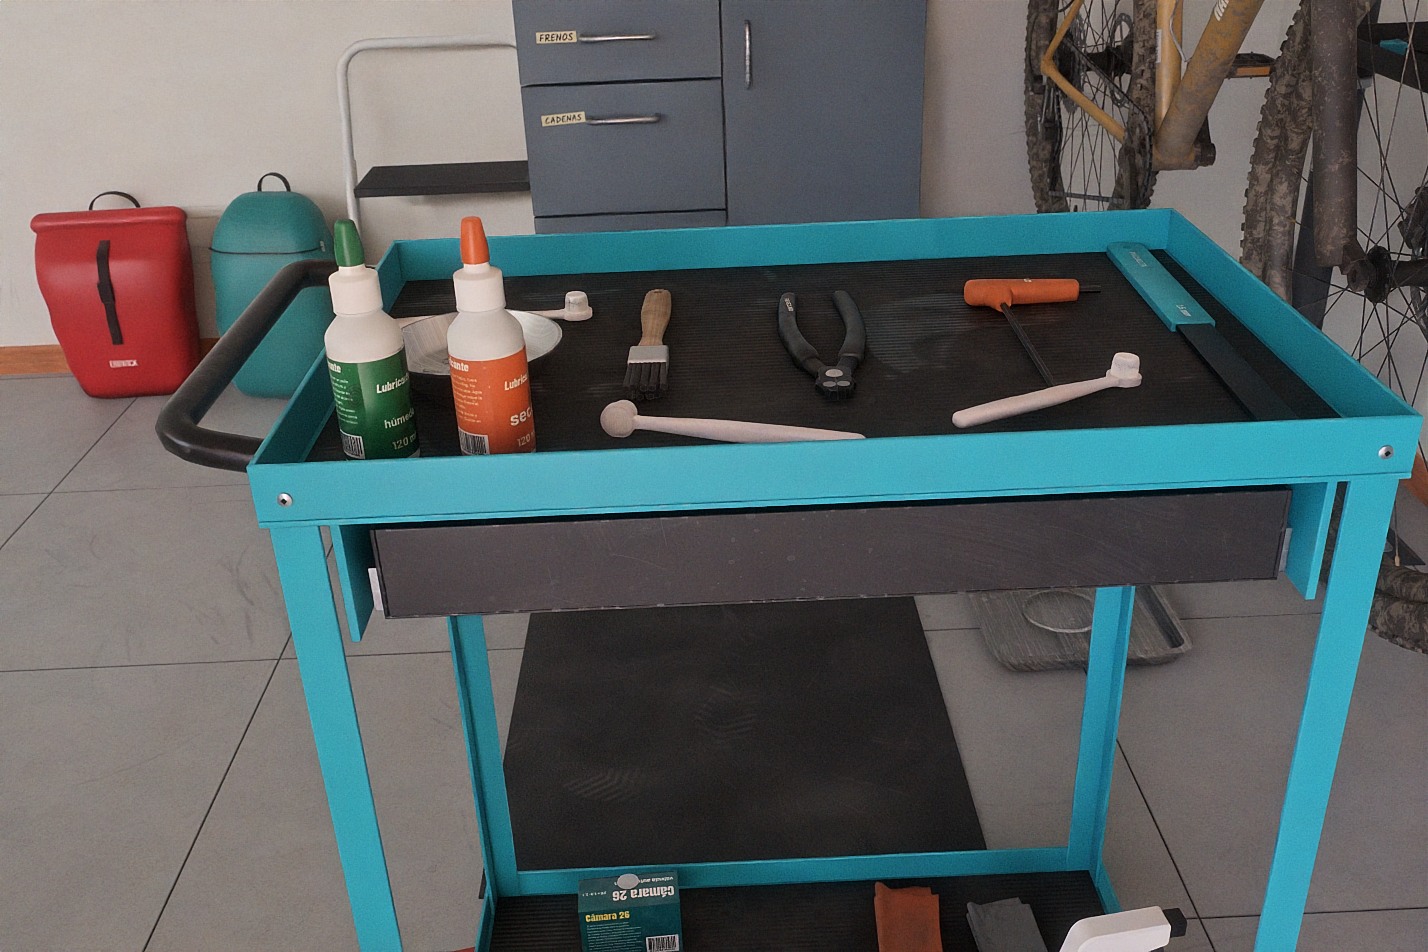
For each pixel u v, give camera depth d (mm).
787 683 1954
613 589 799
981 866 1428
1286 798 862
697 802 1729
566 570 792
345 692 804
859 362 902
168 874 1652
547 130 2521
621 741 1847
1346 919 1522
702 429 807
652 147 2541
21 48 2846
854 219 2616
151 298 2890
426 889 1614
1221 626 2055
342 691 803
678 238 1105
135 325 2909
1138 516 786
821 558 793
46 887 1640
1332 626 801
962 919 1373
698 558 791
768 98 2506
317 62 2875
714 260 1115
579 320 1007
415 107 2924
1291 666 1956
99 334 2912
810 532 785
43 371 3168
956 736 1839
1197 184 3050
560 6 2421
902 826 1676
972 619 2096
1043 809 1702
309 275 1042
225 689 1998
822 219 2614
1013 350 928
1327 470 748
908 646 2027
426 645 2084
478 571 791
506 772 1796
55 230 2893
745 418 842
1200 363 896
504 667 2023
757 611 2128
